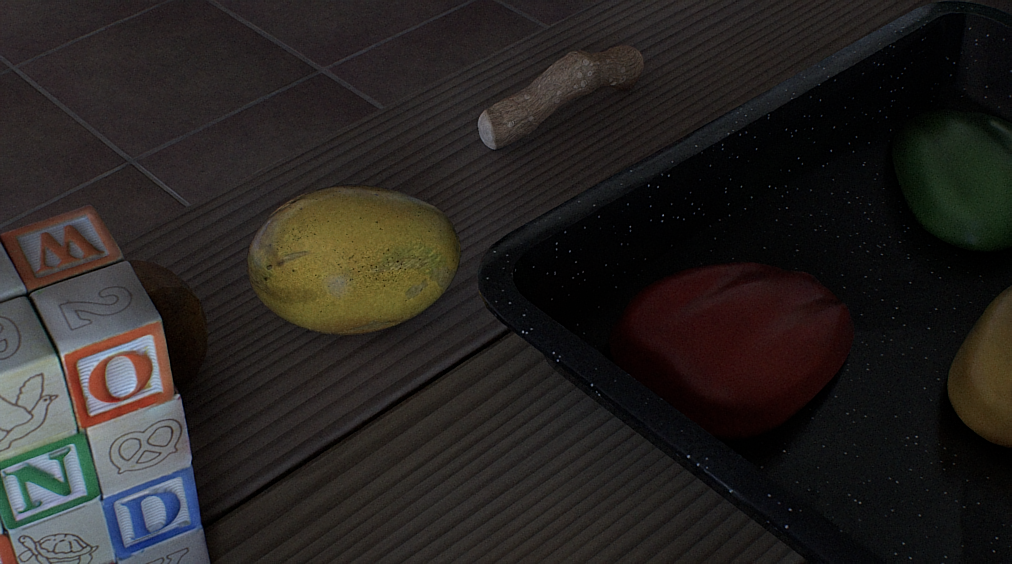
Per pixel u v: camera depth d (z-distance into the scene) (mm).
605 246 569
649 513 503
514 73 717
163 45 2339
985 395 521
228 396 543
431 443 526
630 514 502
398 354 563
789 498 450
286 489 508
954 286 596
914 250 613
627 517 501
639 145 672
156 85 2248
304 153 662
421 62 2309
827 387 549
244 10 2427
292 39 2357
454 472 516
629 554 489
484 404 542
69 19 2402
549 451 524
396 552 488
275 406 540
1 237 423
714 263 604
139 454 422
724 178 607
